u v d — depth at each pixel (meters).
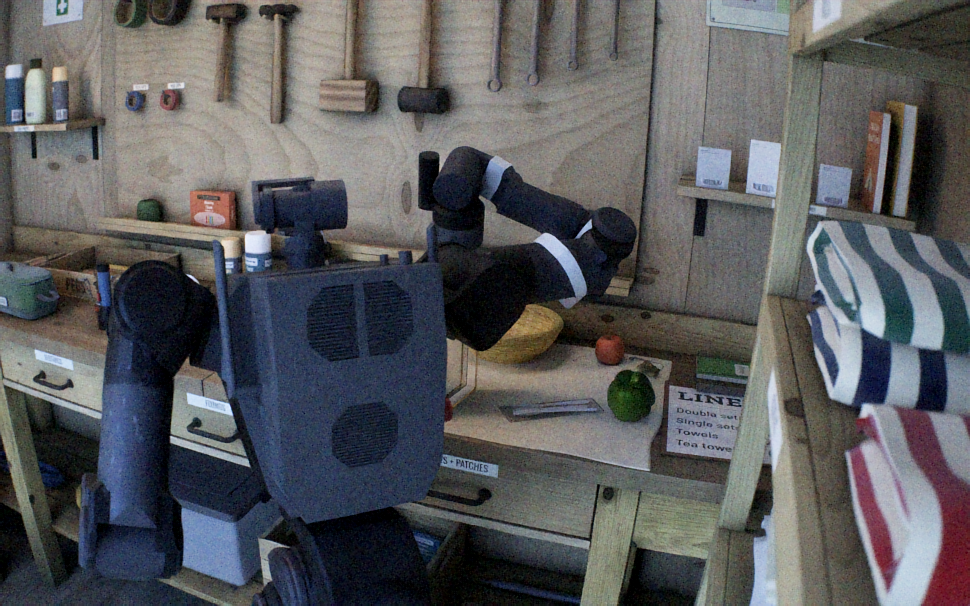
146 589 2.028
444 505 1.337
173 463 1.894
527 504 1.278
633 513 1.207
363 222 1.830
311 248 0.949
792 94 0.833
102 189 2.120
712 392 1.430
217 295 0.816
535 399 1.397
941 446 0.417
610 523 1.227
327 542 0.874
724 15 1.418
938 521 0.322
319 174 1.833
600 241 1.140
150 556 0.795
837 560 0.384
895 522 0.377
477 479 1.297
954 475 0.370
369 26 1.678
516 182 1.205
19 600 1.864
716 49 1.450
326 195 0.950
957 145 1.136
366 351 0.803
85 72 2.025
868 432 0.490
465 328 0.988
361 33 1.690
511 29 1.573
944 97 1.216
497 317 0.993
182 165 1.970
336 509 0.846
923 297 0.550
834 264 0.720
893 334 0.543
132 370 0.805
